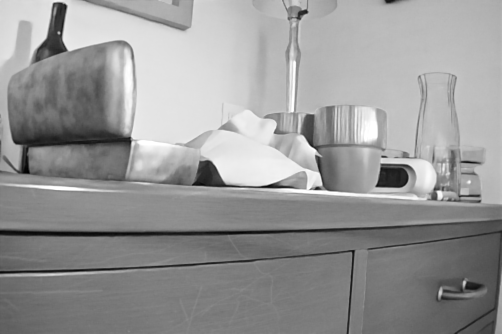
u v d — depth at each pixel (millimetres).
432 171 544
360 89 1167
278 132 509
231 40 1148
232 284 299
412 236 477
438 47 1007
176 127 1031
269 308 323
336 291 380
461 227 585
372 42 1147
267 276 322
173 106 1025
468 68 950
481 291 533
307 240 351
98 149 274
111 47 238
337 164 454
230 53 1145
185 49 1048
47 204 189
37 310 207
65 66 261
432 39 1019
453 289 573
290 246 338
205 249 282
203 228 252
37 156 319
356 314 401
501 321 847
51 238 214
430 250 514
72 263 221
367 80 1152
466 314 616
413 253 482
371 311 422
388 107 1101
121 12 927
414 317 489
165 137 1010
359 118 446
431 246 516
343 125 448
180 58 1038
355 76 1181
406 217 415
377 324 430
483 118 919
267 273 322
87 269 233
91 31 880
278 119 510
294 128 503
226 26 1136
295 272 343
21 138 306
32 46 793
